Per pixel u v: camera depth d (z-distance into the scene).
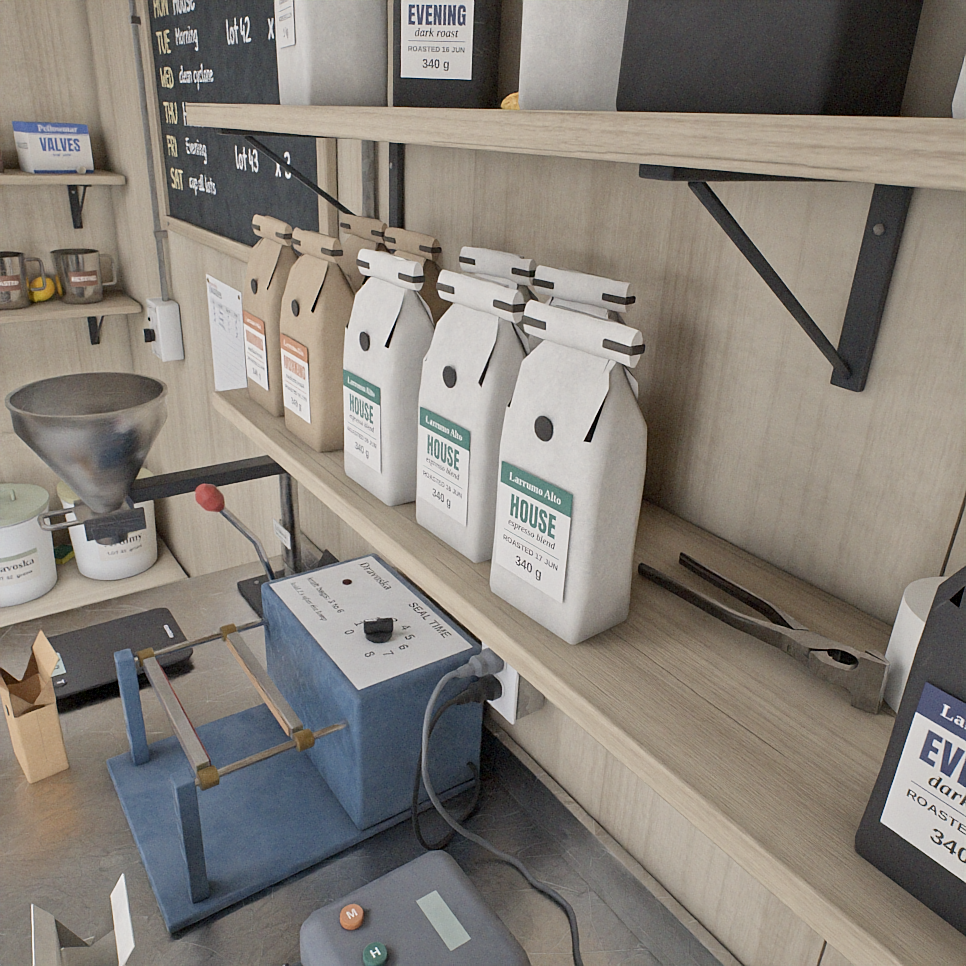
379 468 0.727
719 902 0.807
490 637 0.573
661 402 0.738
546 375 0.527
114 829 1.004
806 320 0.516
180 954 0.859
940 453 0.541
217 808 1.024
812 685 0.520
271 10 1.220
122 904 0.724
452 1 0.728
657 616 0.587
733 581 0.609
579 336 0.507
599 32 0.502
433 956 0.711
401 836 1.014
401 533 0.688
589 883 0.957
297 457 0.832
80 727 1.167
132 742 1.067
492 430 0.604
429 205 0.988
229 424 1.838
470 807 1.048
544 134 0.425
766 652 0.552
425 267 0.842
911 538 0.569
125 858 0.966
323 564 1.317
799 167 0.312
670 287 0.703
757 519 0.675
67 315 2.171
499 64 0.830
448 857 0.813
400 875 0.787
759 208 0.616
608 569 0.541
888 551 0.585
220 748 1.121
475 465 0.616
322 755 1.052
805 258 0.593
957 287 0.511
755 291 0.633
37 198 2.250
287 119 0.679
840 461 0.602
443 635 1.034
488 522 0.636
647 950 0.887
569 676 0.518
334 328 0.803
